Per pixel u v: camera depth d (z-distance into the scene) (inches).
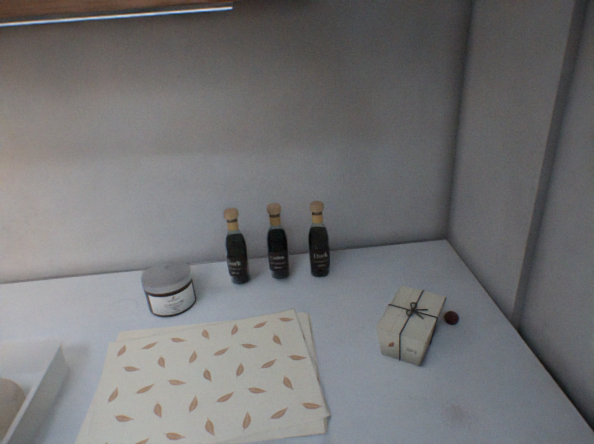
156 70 39.24
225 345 36.79
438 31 39.85
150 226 46.09
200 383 33.38
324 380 33.22
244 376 33.72
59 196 43.74
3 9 24.62
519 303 36.74
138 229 46.12
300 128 42.77
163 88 39.98
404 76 41.40
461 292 41.38
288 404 31.22
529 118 32.05
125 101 40.21
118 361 35.90
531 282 35.32
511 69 33.74
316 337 37.31
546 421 29.08
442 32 39.92
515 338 35.80
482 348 35.07
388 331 33.28
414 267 45.40
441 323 37.87
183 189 44.55
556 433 28.29
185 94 40.39
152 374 34.47
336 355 35.37
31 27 36.86
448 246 48.51
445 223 49.10
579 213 28.94
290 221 47.27
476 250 42.79
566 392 32.19
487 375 32.69
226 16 37.78
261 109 41.62
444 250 47.85
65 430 30.76
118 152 42.27
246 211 46.28
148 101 40.38
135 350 36.92
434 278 43.55
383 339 34.03
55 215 44.61
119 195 44.24
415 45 40.22
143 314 41.43
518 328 38.00
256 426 29.81
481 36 37.79
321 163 44.60
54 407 32.57
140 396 32.65
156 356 36.16
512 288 36.76
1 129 40.36
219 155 43.28
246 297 42.73
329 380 33.19
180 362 35.41
